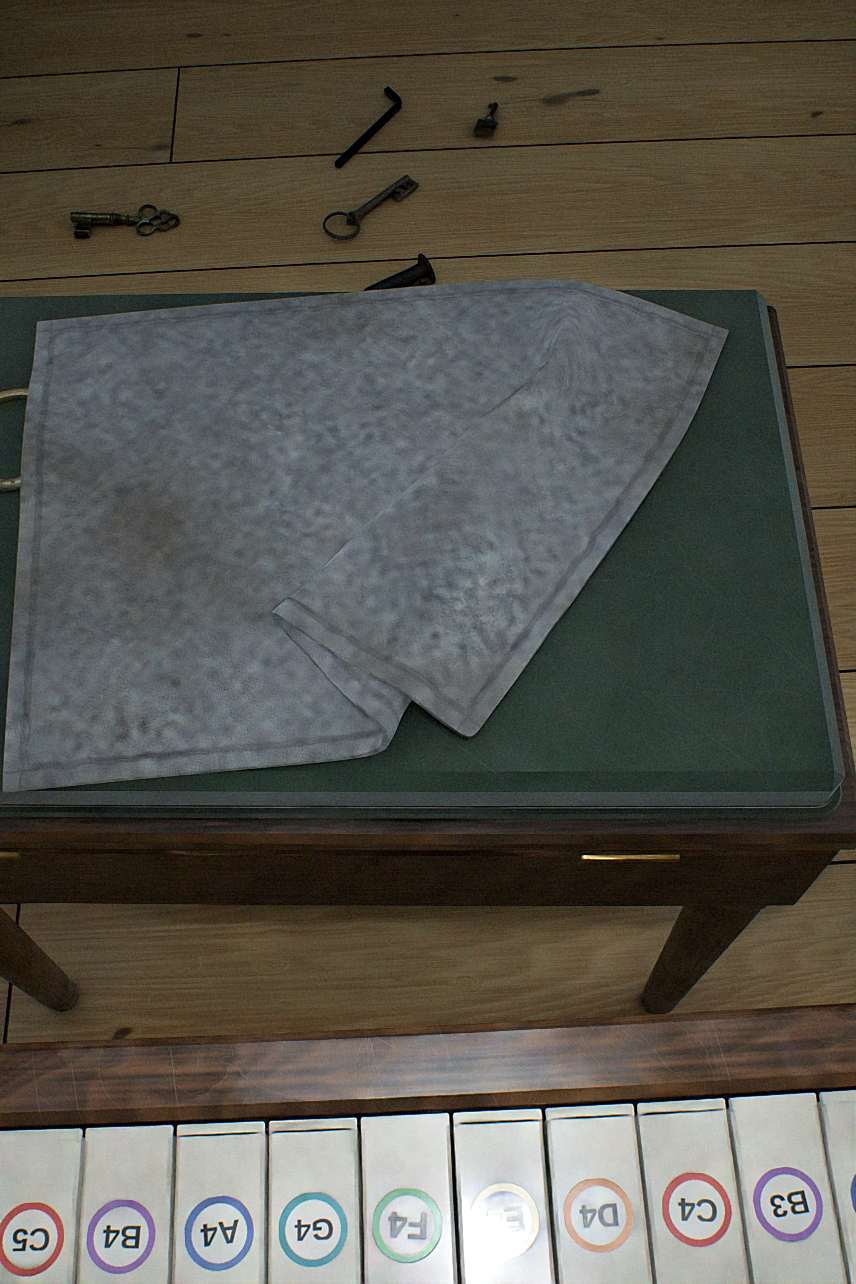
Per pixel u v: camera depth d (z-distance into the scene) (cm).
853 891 108.7
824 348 138.5
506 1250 29.7
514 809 62.3
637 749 60.6
